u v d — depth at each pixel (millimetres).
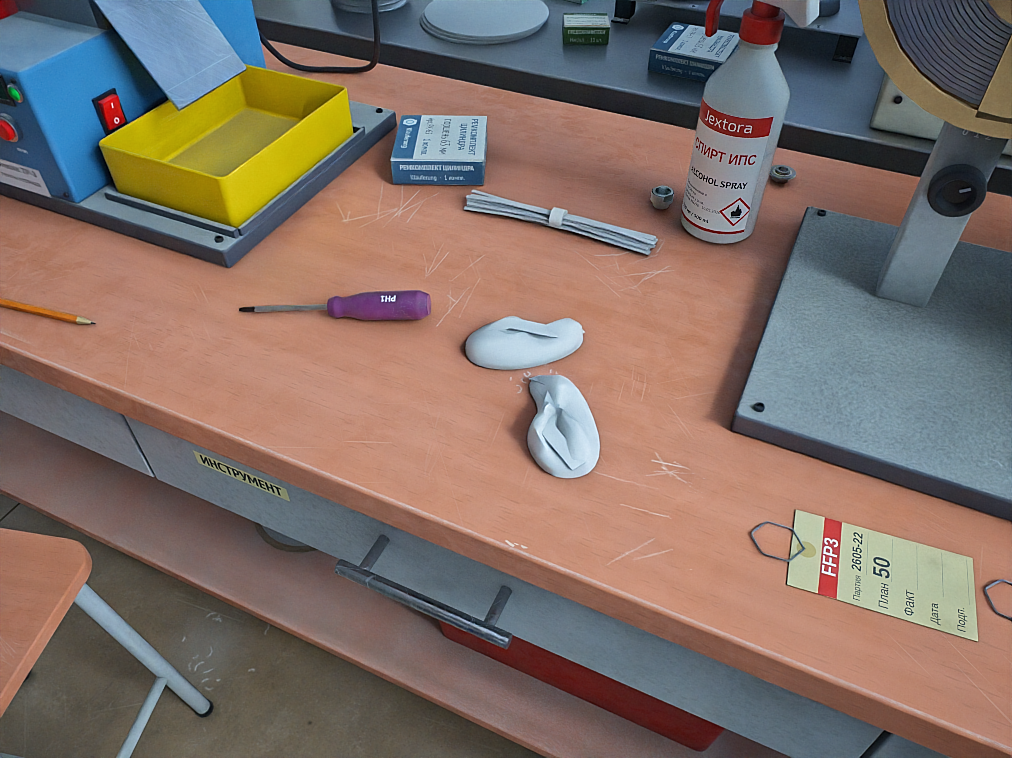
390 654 1013
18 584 838
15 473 1221
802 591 481
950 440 541
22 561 858
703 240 742
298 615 1052
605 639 587
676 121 964
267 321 658
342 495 551
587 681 915
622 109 984
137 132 758
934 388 576
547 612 598
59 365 621
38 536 881
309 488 566
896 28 469
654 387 604
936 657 451
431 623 1044
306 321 659
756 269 710
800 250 697
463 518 518
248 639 1280
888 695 435
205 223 712
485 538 508
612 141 876
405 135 822
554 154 856
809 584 483
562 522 516
